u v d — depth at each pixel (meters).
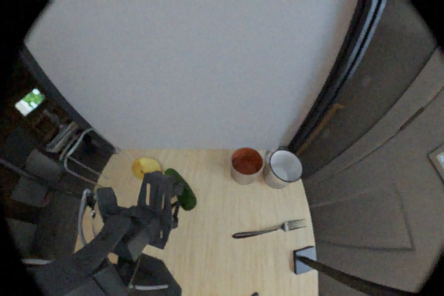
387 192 0.132
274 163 0.297
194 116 0.235
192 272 0.147
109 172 0.292
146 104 0.195
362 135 0.238
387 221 0.106
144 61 0.119
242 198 0.253
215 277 0.143
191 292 0.117
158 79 0.152
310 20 0.066
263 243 0.186
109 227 0.056
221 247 0.185
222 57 0.130
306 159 0.619
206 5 0.066
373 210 0.165
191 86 0.172
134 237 0.068
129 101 0.181
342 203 0.312
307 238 0.179
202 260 0.166
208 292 0.120
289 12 0.065
